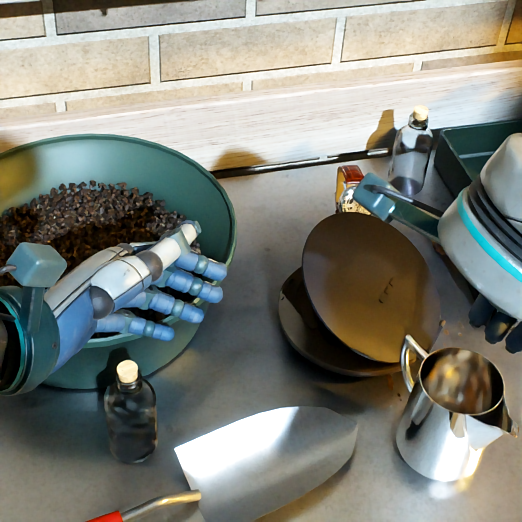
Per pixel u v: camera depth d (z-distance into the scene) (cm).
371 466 72.8
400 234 83.0
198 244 82.9
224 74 97.7
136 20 90.3
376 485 71.6
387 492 71.2
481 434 66.0
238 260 88.7
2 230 82.6
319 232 78.2
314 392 77.8
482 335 83.3
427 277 82.2
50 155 85.8
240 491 70.2
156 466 71.9
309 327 80.2
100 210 85.4
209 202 82.5
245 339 81.6
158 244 61.5
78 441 73.2
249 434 72.0
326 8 95.1
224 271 66.6
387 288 78.6
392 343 76.5
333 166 99.7
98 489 70.3
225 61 96.5
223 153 96.7
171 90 97.3
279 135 96.9
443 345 82.2
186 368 79.0
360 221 81.2
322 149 100.0
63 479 70.7
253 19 93.8
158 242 61.7
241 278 87.0
